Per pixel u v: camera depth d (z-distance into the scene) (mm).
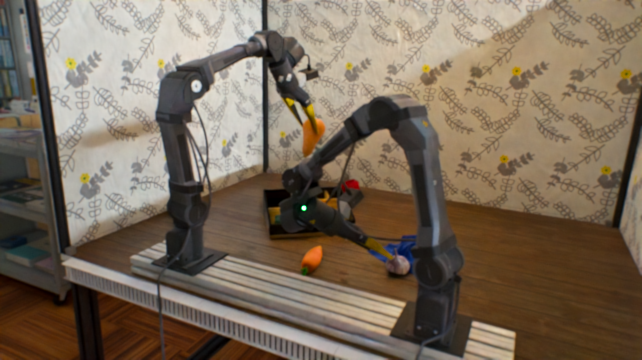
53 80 1089
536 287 1048
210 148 1659
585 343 846
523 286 1051
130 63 1284
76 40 1128
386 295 995
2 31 5210
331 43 1750
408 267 1083
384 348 798
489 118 1551
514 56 1474
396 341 783
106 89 1224
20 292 2538
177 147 942
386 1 1619
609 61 1363
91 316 1230
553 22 1404
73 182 1173
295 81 1183
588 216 1483
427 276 751
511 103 1509
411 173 751
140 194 1384
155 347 2088
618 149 1403
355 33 1698
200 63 955
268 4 1835
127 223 1354
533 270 1133
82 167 1191
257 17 1817
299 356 837
